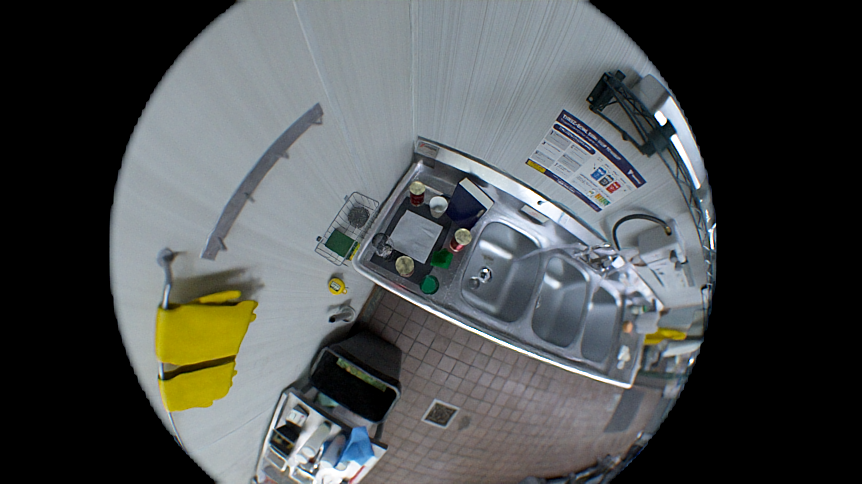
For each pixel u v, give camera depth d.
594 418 1.027
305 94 0.224
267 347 0.427
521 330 0.713
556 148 0.446
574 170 0.465
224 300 0.203
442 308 0.692
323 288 0.673
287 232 0.374
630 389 1.022
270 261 0.352
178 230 0.123
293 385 0.697
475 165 0.731
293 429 0.533
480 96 0.440
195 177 0.126
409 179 0.858
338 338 1.173
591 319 0.920
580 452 0.832
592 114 0.267
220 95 0.097
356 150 0.467
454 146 0.709
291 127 0.241
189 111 0.068
